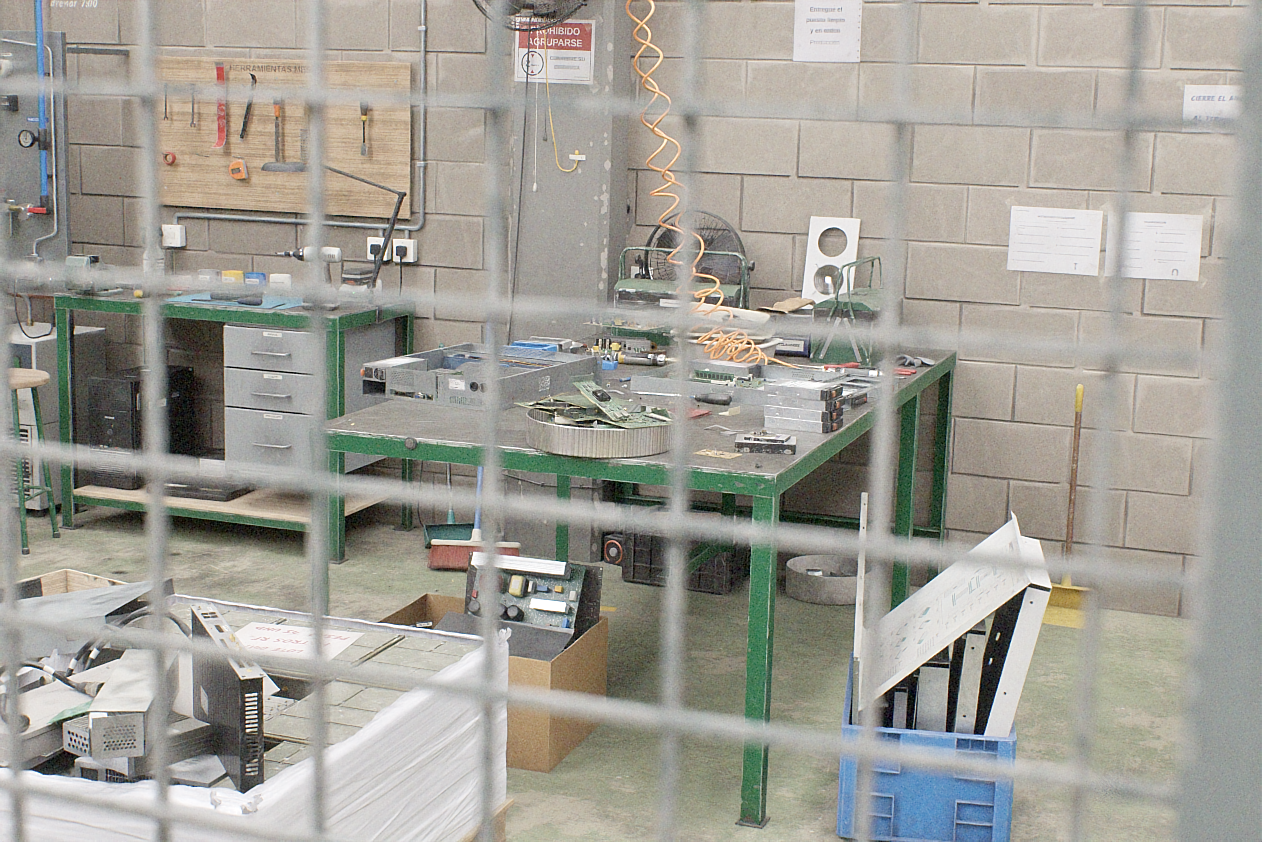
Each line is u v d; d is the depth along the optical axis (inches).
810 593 247.05
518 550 258.12
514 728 184.70
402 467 280.82
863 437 256.37
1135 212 238.71
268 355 258.76
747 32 252.87
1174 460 242.23
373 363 201.49
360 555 265.46
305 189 279.21
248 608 172.19
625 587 252.60
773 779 184.40
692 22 16.82
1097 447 16.16
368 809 140.52
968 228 246.65
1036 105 241.04
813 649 227.21
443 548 258.22
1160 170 236.89
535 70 255.59
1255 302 14.57
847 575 256.70
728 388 203.11
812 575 246.45
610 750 191.11
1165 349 15.70
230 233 286.59
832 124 250.82
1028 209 243.38
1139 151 237.43
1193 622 15.15
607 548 264.47
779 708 205.40
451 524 271.18
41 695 144.44
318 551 19.12
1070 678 218.76
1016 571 16.46
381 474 284.18
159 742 20.23
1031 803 180.06
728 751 191.77
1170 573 16.05
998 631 183.88
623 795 179.20
